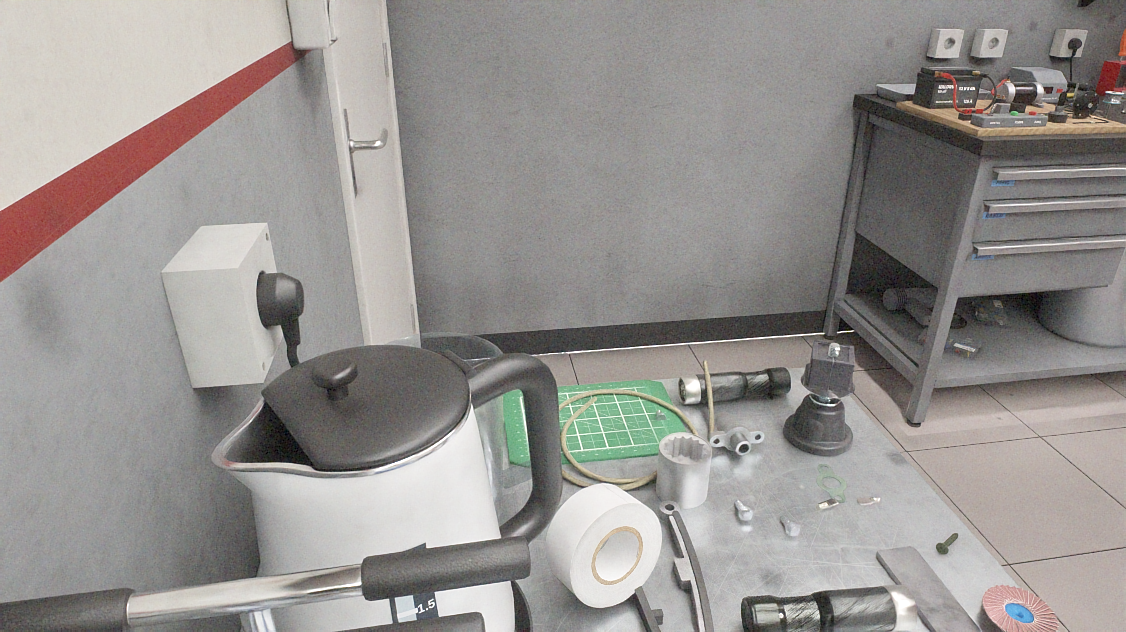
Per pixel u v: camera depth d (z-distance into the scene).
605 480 0.659
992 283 2.018
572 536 0.503
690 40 2.206
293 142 0.819
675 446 0.649
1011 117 1.825
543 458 0.499
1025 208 1.893
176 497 0.439
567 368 2.540
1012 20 2.325
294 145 0.823
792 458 0.692
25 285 0.301
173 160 0.469
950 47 2.302
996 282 2.018
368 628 0.207
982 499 1.925
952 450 2.117
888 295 2.548
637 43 2.187
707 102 2.301
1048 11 2.328
